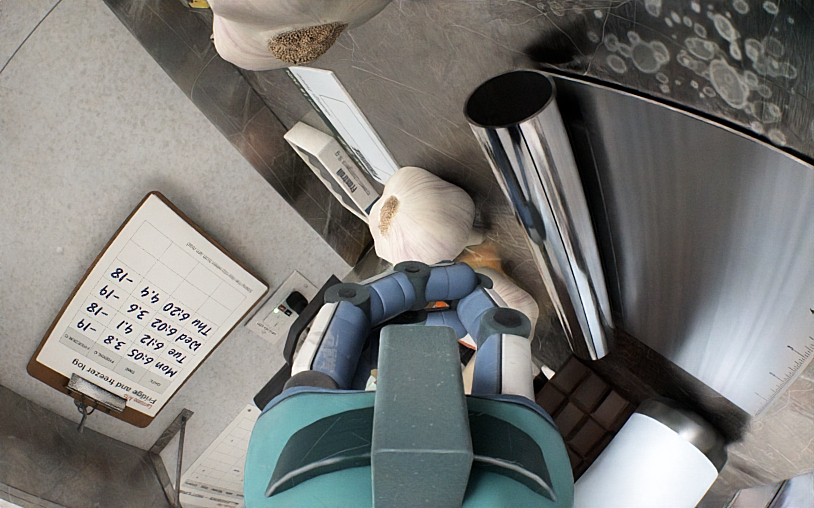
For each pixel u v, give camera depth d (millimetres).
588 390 324
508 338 139
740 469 213
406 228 217
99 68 344
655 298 158
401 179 240
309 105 340
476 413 82
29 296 386
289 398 95
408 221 217
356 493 69
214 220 524
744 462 199
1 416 340
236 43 112
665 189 107
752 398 141
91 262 433
